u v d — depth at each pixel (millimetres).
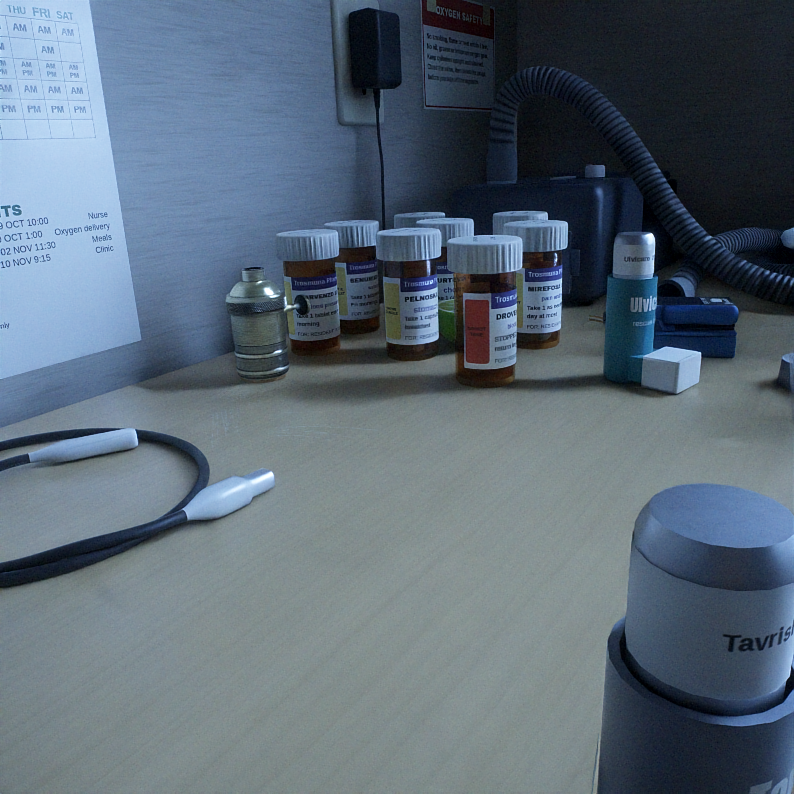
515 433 361
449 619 220
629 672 105
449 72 811
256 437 372
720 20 799
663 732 99
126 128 490
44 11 432
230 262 586
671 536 95
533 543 260
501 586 235
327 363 500
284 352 461
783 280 576
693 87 834
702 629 93
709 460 320
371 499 299
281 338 456
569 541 260
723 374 436
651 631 100
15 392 453
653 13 835
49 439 378
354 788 162
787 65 776
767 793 99
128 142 493
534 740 173
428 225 532
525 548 257
